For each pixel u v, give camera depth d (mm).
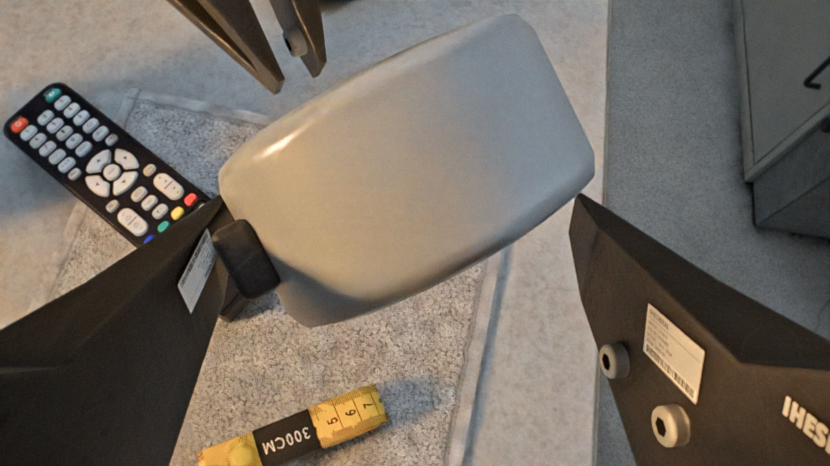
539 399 343
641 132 1423
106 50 417
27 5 428
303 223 98
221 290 119
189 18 130
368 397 316
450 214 94
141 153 361
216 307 118
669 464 93
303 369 341
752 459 73
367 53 422
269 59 117
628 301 102
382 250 95
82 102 372
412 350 346
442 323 352
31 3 429
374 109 92
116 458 87
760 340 79
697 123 1437
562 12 440
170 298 99
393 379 340
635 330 100
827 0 1157
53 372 72
